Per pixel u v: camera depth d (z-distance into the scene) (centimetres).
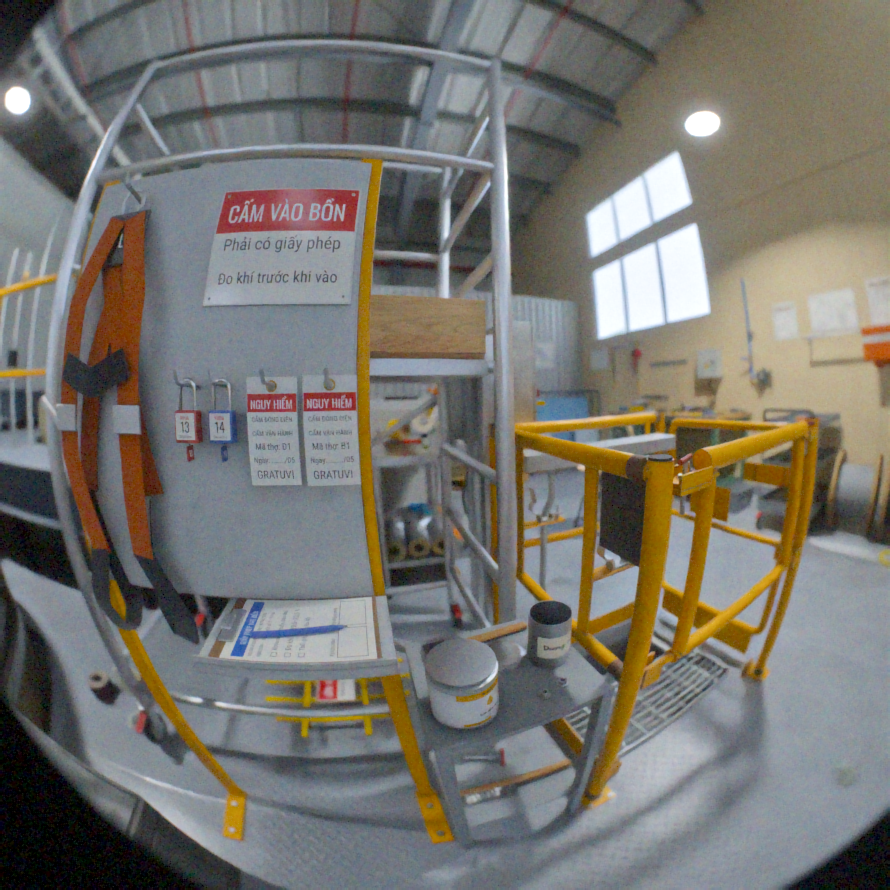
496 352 75.9
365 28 259.2
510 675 45.8
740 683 70.2
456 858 24.0
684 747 52.0
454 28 240.3
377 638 34.8
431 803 41.7
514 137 471.7
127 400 28.9
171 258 35.1
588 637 58.5
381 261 688.4
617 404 473.5
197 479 36.6
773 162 213.0
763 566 143.9
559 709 36.7
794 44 129.1
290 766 44.0
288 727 59.6
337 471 41.5
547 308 537.5
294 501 42.2
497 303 75.6
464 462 104.3
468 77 364.2
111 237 27.3
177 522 34.5
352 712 57.6
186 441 32.9
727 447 51.2
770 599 78.2
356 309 46.6
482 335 79.1
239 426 39.7
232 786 25.4
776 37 142.4
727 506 106.0
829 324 193.0
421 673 45.7
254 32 202.6
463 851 26.5
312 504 43.2
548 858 23.4
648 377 414.6
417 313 73.6
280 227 41.8
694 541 50.1
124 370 28.3
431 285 751.2
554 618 54.4
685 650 48.3
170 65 40.0
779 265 234.1
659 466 44.2
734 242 278.6
